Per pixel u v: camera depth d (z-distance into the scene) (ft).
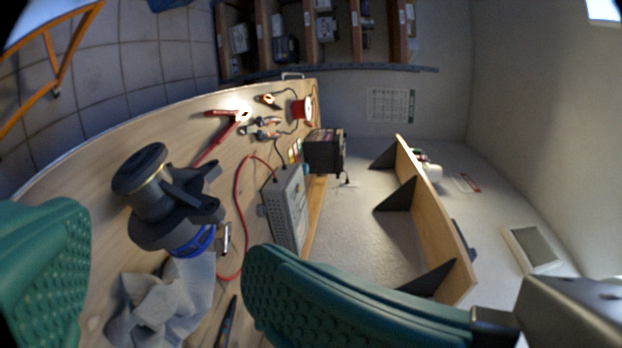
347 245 2.558
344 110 6.125
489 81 3.794
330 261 2.346
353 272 2.171
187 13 2.741
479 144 4.865
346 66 4.015
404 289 1.677
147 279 0.491
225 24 3.783
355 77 5.504
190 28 3.025
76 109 1.098
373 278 2.064
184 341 0.613
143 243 0.327
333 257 2.399
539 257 1.468
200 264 0.806
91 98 1.327
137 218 0.390
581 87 0.857
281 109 1.864
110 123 1.808
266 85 1.615
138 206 0.357
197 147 0.874
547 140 2.060
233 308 1.044
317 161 3.039
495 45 3.010
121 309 0.354
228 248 1.028
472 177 3.783
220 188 1.088
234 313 1.030
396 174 4.148
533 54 1.816
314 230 2.775
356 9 3.228
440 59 4.627
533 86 2.156
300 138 2.841
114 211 0.418
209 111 0.874
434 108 5.510
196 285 0.748
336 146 2.853
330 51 5.177
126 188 0.283
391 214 3.025
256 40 4.516
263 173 1.683
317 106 4.076
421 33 4.332
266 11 3.636
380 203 3.032
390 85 5.439
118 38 1.418
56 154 0.866
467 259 1.247
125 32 1.497
